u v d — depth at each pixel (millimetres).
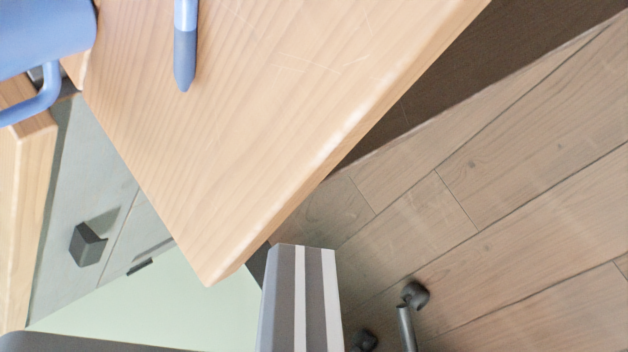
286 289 150
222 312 1995
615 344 1285
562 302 1339
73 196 830
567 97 1145
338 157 373
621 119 1089
